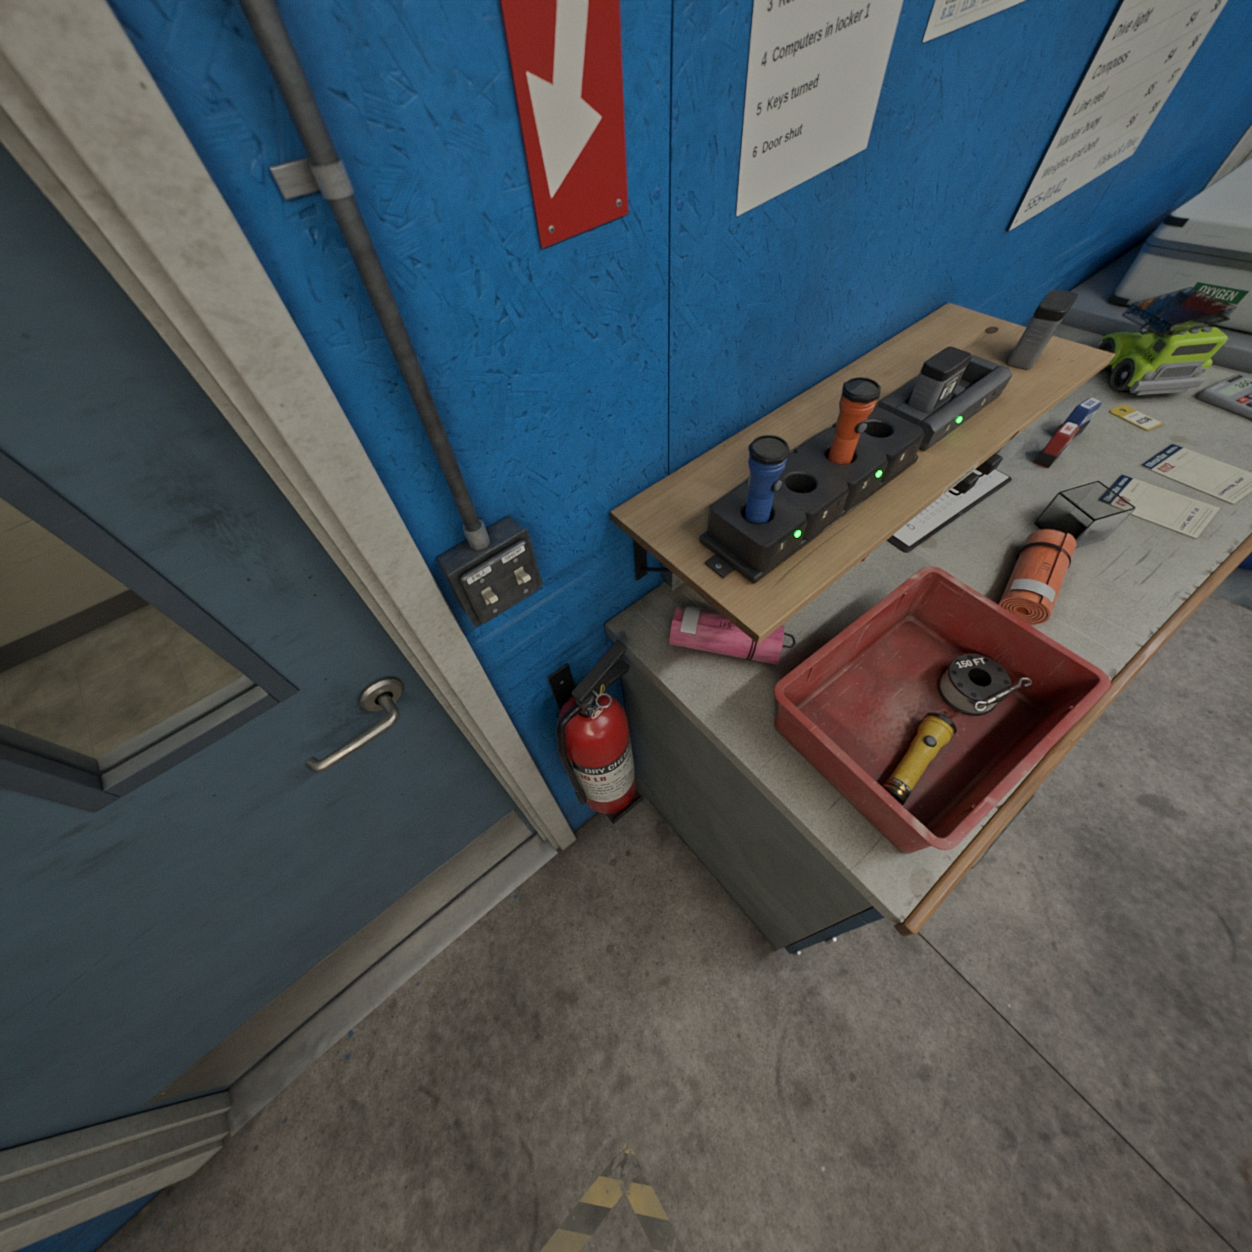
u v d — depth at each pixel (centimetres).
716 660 91.0
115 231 32.9
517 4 38.0
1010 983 136.4
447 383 51.1
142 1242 123.9
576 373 59.9
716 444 85.4
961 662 82.0
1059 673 76.6
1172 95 111.1
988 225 97.2
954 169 81.0
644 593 100.0
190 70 31.4
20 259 36.8
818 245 72.1
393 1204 122.5
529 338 53.7
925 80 66.8
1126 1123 122.9
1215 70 116.2
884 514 74.0
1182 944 139.8
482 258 46.3
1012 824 157.0
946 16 62.9
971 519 105.2
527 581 68.6
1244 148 158.1
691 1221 117.6
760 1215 117.5
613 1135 125.3
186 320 36.9
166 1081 114.4
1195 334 113.5
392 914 134.7
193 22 30.7
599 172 47.9
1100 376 127.7
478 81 39.2
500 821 141.8
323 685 74.6
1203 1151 120.7
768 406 88.1
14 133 31.8
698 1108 126.8
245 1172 127.7
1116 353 123.8
